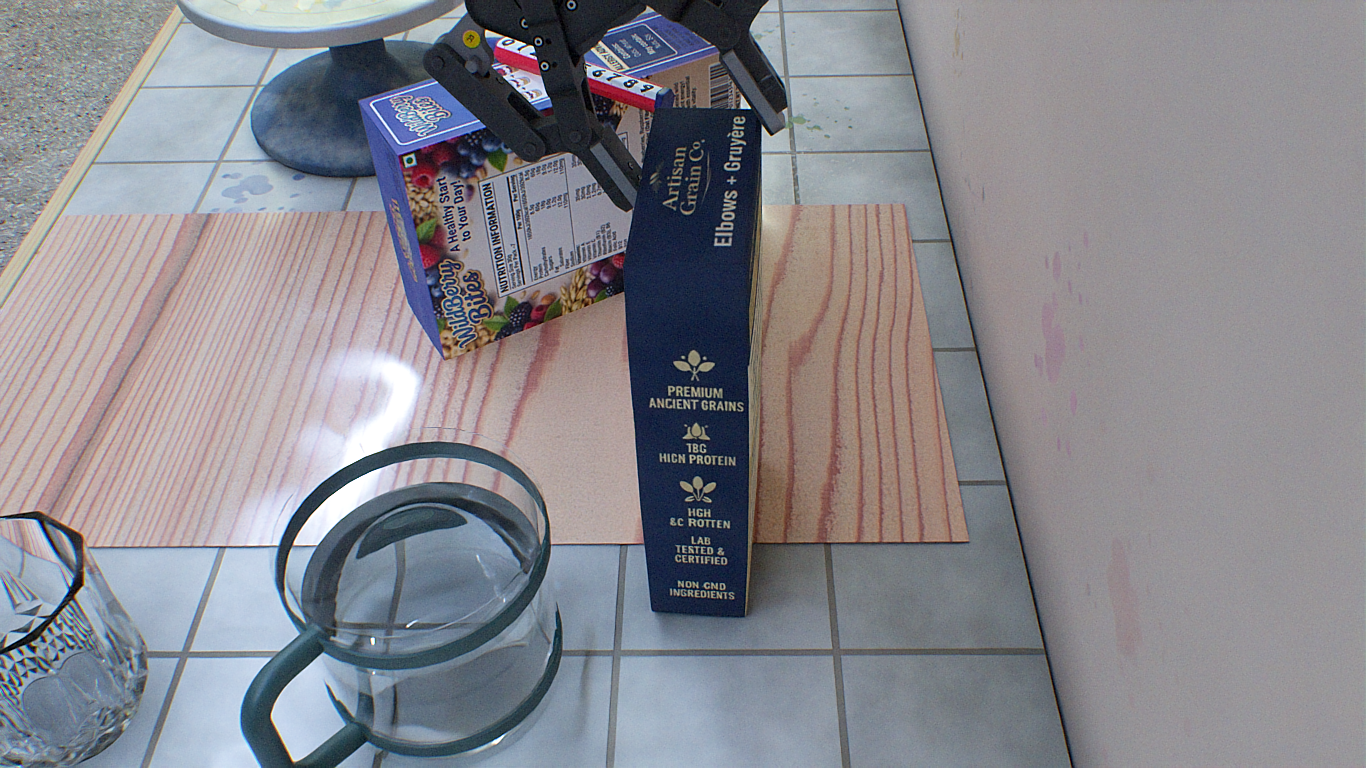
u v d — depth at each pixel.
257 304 0.736
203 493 0.629
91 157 0.856
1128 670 0.443
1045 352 0.552
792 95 0.891
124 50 2.782
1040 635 0.556
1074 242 0.505
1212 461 0.365
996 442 0.642
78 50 2.788
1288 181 0.314
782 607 0.571
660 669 0.549
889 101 0.882
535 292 0.699
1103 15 0.464
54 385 0.690
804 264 0.749
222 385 0.686
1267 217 0.327
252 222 0.795
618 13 0.458
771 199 0.800
